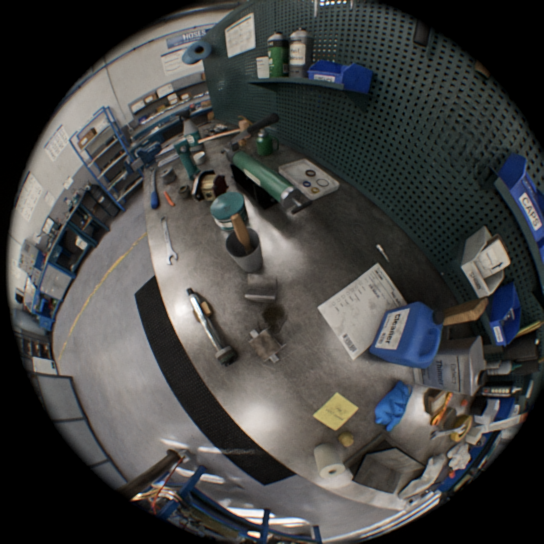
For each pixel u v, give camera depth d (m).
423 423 0.199
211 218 0.447
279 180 0.355
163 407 0.812
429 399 0.228
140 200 1.829
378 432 0.216
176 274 0.376
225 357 0.270
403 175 0.324
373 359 0.299
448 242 0.305
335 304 0.351
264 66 0.241
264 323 0.335
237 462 0.645
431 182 0.276
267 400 0.268
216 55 0.295
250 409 0.257
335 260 0.394
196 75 0.969
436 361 0.205
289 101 0.408
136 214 1.698
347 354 0.307
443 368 0.182
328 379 0.286
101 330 1.009
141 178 1.671
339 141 0.415
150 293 1.234
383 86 0.168
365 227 0.436
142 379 0.893
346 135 0.377
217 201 0.394
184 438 0.698
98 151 0.788
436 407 0.198
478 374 0.101
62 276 0.898
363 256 0.399
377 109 0.237
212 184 0.403
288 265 0.388
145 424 0.662
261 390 0.277
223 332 0.324
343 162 0.468
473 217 0.209
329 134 0.421
